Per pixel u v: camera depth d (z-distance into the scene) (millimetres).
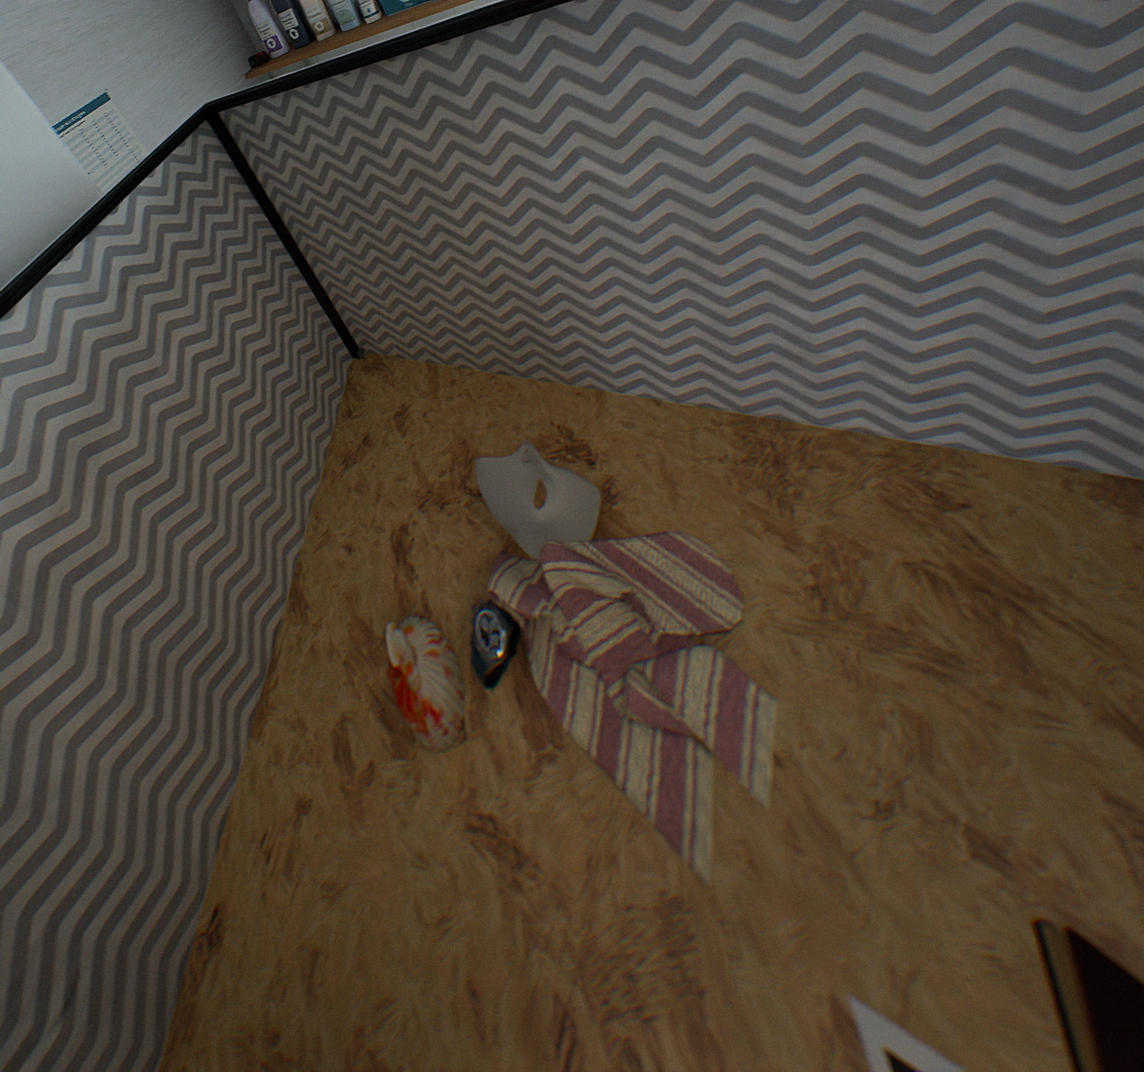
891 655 420
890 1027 310
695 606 494
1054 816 338
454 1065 364
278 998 423
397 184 676
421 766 495
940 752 375
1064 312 391
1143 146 320
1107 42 303
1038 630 397
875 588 453
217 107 750
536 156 544
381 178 684
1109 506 430
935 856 345
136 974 425
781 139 419
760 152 432
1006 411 456
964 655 404
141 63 1268
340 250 833
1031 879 325
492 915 408
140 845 451
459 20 479
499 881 419
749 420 602
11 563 417
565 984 370
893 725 393
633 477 610
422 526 678
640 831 407
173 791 488
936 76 349
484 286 708
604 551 558
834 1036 315
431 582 619
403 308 841
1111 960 288
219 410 657
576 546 567
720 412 623
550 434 698
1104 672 370
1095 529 423
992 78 336
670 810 407
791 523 513
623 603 516
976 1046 295
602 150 503
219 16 1602
